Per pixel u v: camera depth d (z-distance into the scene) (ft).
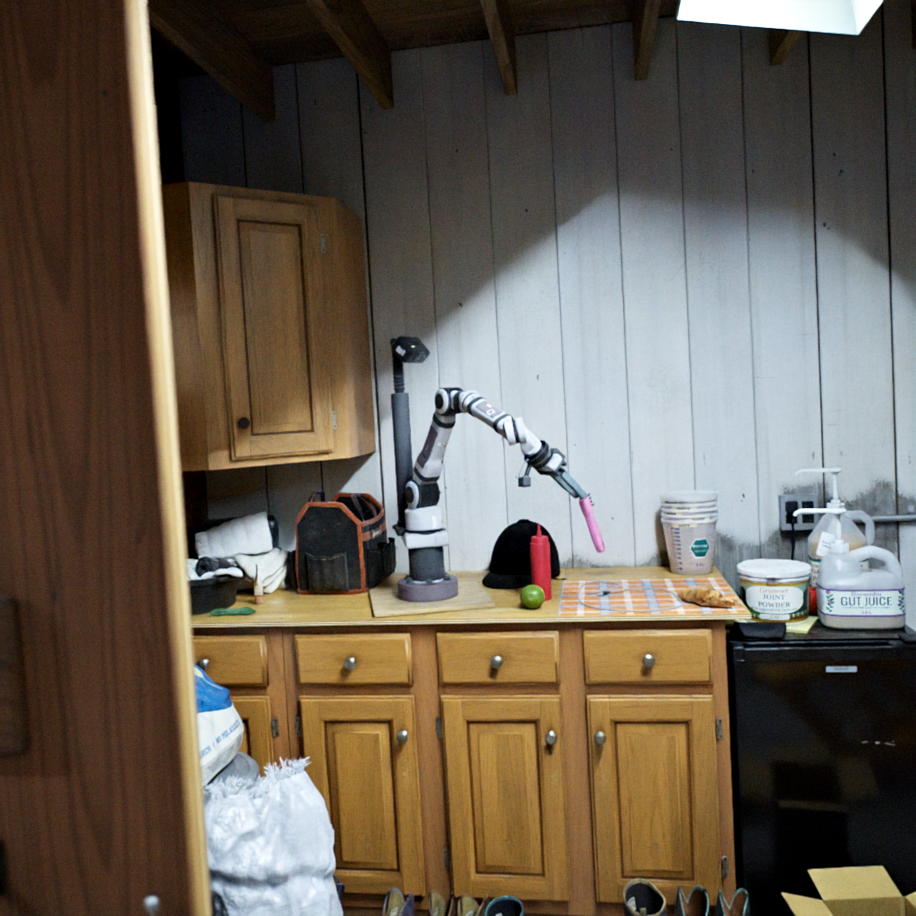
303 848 6.056
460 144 8.996
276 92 9.270
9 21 2.128
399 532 7.874
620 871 7.110
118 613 2.176
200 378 7.477
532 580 7.653
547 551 7.609
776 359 8.630
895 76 8.306
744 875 7.027
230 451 7.603
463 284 9.077
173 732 2.171
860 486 8.576
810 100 8.461
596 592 7.803
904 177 8.346
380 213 9.171
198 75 9.406
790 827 6.947
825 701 6.847
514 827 7.209
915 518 8.417
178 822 2.184
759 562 7.803
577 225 8.856
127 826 2.207
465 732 7.241
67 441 2.170
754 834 6.996
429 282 9.132
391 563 8.897
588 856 7.188
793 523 8.495
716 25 8.533
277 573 8.630
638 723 7.030
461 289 9.083
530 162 8.895
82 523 2.176
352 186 9.203
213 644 7.533
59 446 2.174
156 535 2.147
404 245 9.151
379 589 8.311
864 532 8.596
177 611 2.182
